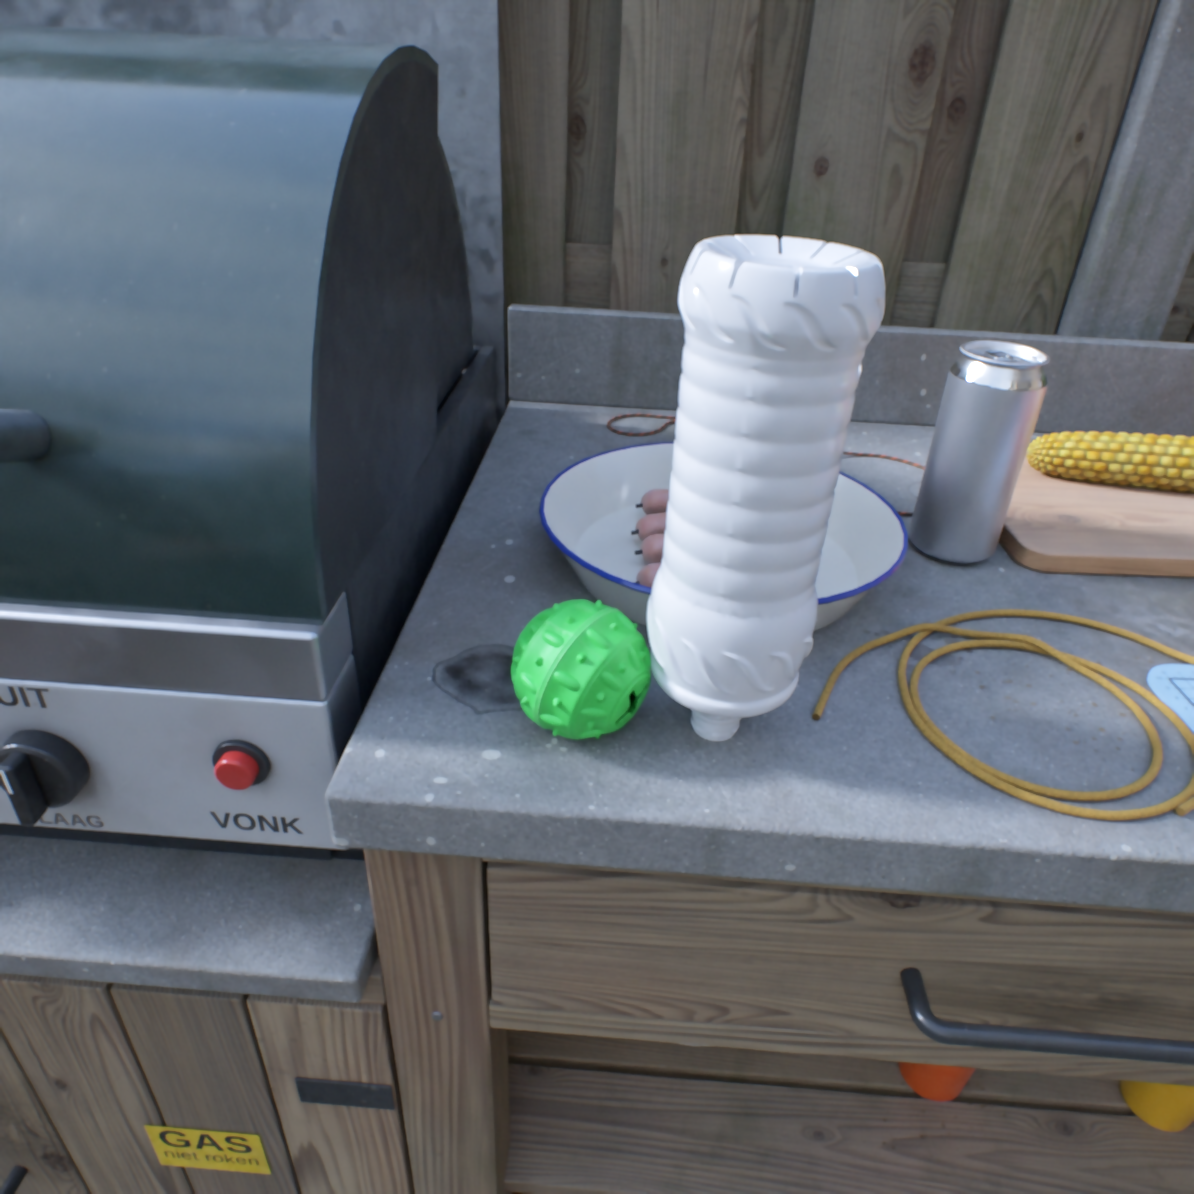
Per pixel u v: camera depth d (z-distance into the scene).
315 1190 0.704
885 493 0.780
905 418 0.934
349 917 0.561
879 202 0.894
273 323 0.411
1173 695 0.531
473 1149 0.657
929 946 0.502
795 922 0.498
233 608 0.447
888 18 0.813
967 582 0.647
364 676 0.526
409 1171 0.691
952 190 0.913
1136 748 0.492
